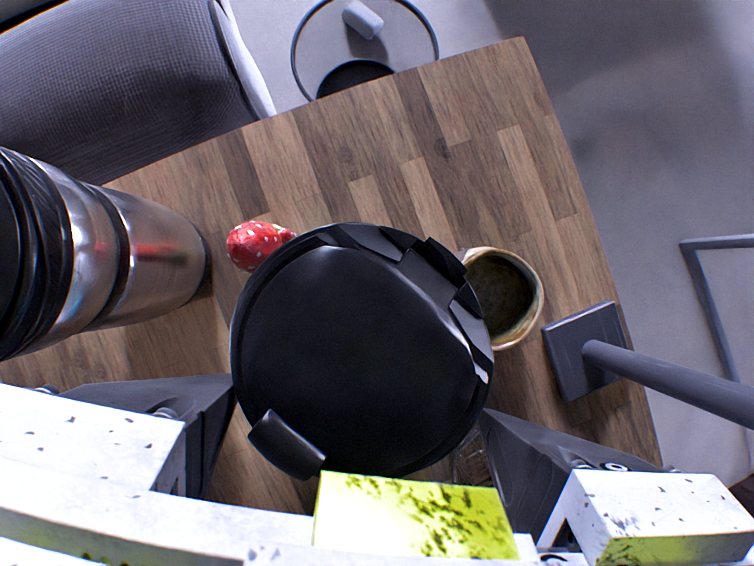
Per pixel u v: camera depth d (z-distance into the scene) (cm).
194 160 32.4
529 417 34.6
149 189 32.3
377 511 6.3
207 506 6.9
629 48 109.6
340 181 33.1
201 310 32.8
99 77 42.5
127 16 42.7
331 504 6.3
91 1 42.5
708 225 112.6
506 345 28.0
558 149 33.9
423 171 33.4
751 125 112.6
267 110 67.1
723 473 115.9
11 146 42.4
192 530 6.4
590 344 32.6
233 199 32.7
